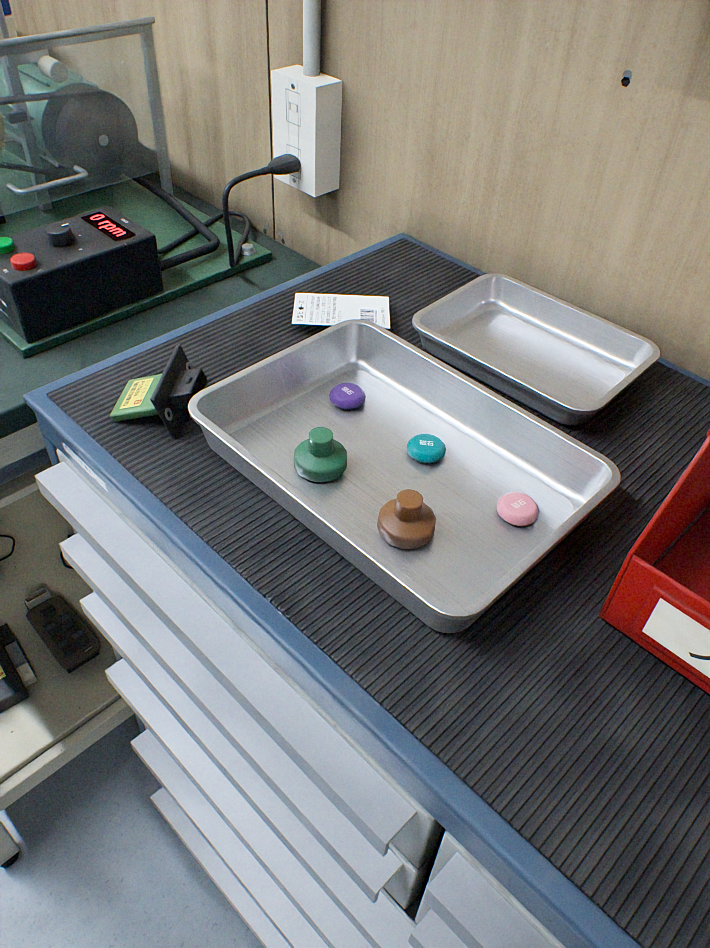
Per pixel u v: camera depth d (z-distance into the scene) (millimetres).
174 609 515
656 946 332
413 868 476
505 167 712
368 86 785
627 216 648
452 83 710
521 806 375
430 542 496
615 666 437
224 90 957
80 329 824
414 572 477
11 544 1438
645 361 618
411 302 726
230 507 515
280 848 689
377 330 615
